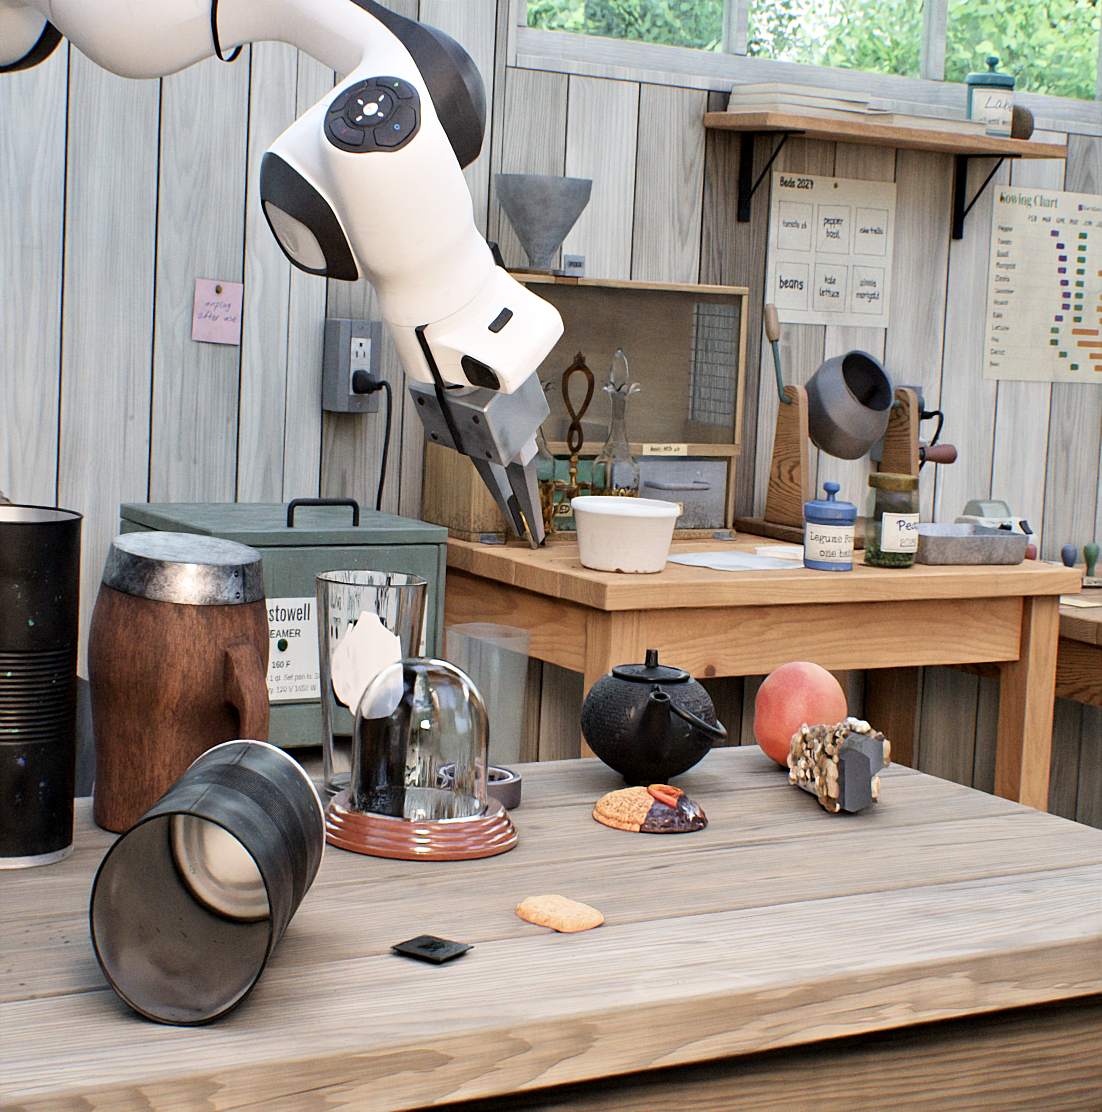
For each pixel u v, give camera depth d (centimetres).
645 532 316.7
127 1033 124.5
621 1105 140.4
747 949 147.3
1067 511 438.3
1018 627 355.8
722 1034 138.5
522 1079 130.7
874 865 170.8
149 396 333.7
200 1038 124.4
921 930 154.2
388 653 177.6
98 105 325.1
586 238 372.3
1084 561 442.2
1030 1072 159.7
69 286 325.4
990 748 433.4
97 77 324.6
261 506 330.5
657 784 181.6
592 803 185.6
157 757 163.9
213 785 131.9
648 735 186.3
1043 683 357.2
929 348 415.1
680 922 152.5
